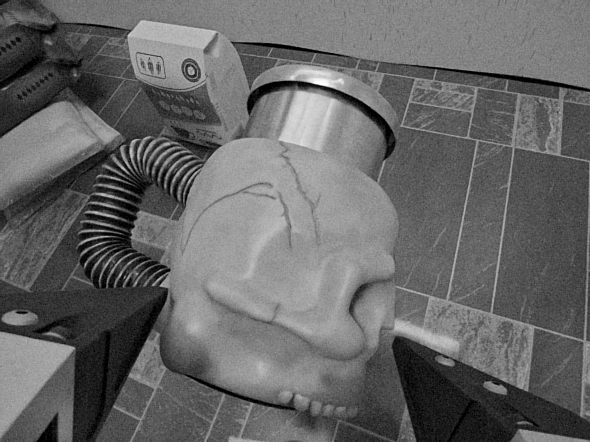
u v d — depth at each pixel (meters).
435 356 0.118
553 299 0.353
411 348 0.121
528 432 0.070
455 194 0.419
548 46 0.441
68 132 0.485
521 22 0.427
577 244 0.374
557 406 0.094
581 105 0.453
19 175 0.469
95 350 0.074
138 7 0.605
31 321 0.070
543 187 0.409
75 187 0.502
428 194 0.424
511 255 0.378
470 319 0.355
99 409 0.084
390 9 0.461
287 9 0.522
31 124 0.491
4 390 0.051
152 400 0.360
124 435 0.348
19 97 0.466
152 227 0.454
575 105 0.454
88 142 0.491
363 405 0.334
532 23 0.424
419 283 0.378
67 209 0.486
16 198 0.466
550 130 0.442
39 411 0.054
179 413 0.351
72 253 0.452
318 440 0.325
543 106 0.460
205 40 0.371
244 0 0.531
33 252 0.461
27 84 0.466
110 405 0.090
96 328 0.076
